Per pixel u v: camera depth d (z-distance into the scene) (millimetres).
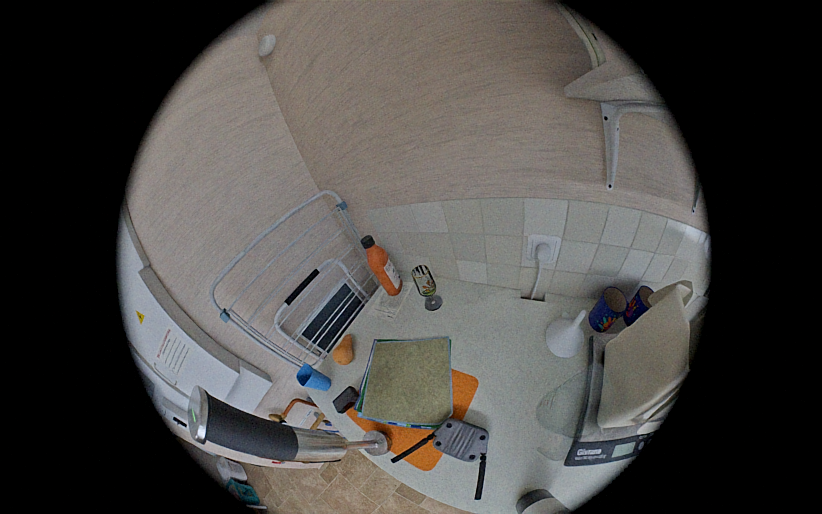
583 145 159
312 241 656
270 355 492
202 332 251
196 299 255
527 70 124
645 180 92
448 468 174
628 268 204
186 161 150
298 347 608
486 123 237
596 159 157
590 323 279
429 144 323
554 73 100
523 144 229
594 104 93
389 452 229
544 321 360
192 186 204
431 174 375
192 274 246
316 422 570
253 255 452
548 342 308
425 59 180
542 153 219
